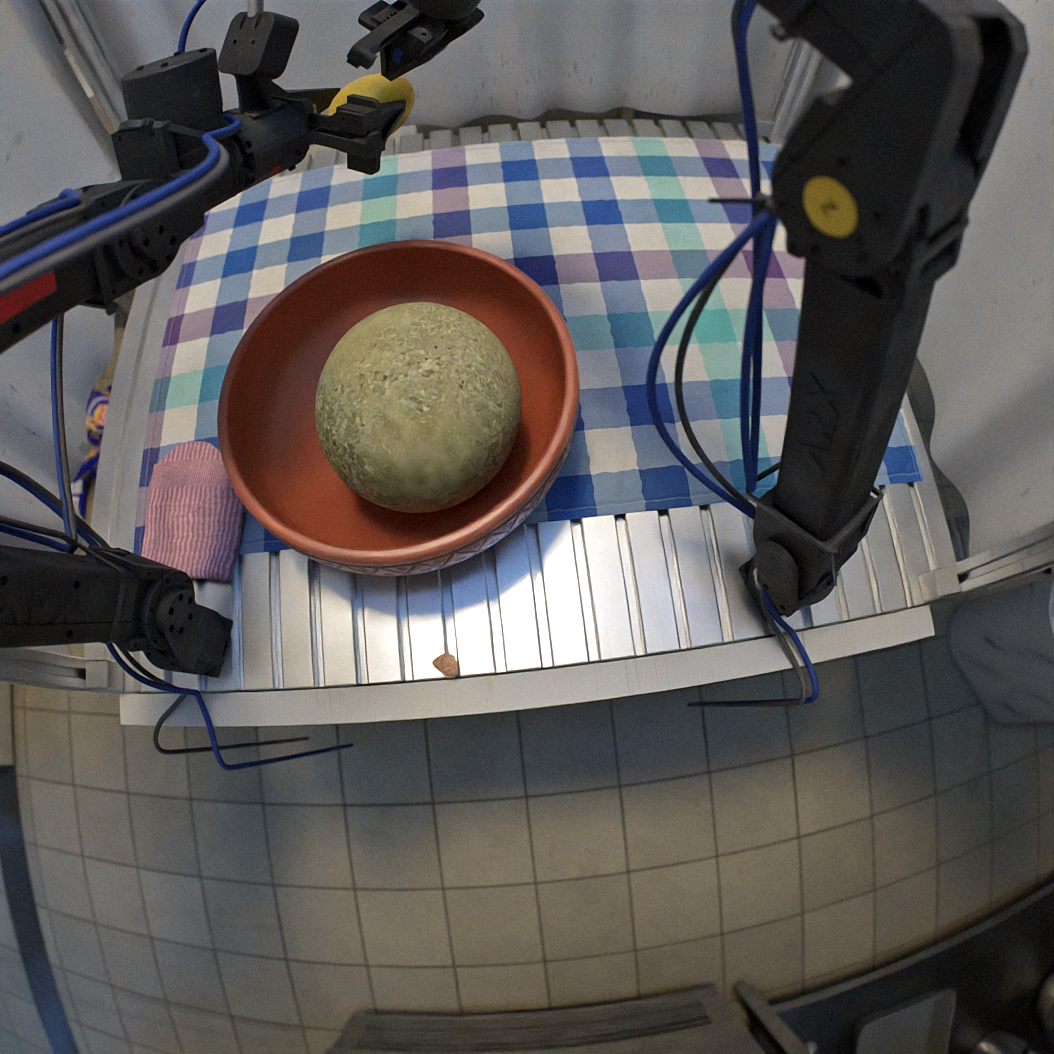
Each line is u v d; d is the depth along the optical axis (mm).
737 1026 771
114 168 527
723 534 508
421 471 383
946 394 527
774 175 190
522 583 495
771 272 594
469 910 1122
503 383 396
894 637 483
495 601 503
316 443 504
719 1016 837
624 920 1115
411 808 1190
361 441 372
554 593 493
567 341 432
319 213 619
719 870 1146
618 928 1110
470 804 1195
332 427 382
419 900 1127
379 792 1199
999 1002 809
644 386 549
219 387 550
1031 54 250
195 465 517
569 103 667
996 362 433
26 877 1062
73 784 1163
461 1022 924
